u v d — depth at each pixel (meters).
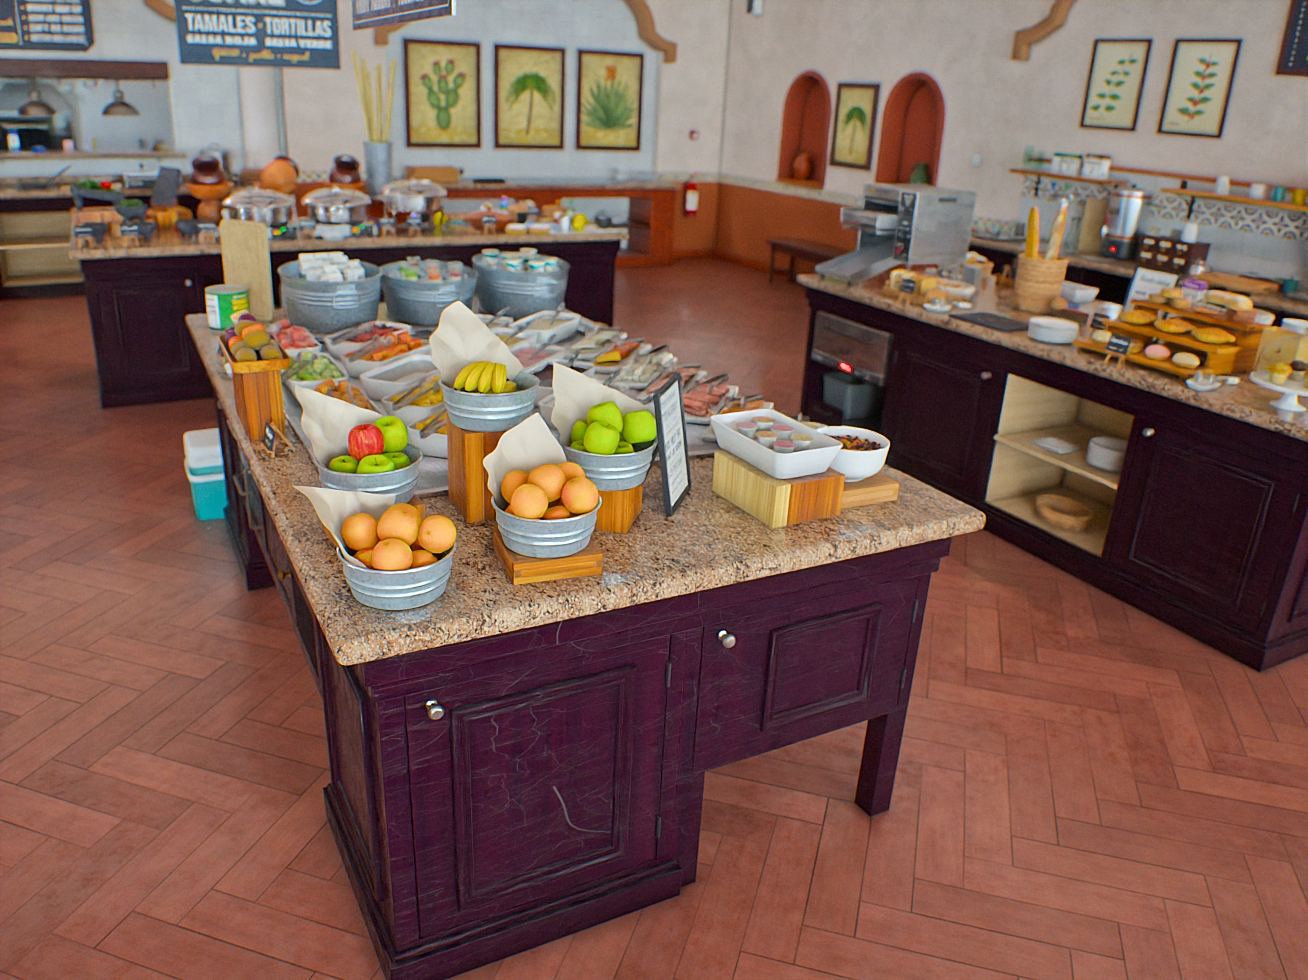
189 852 2.460
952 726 3.142
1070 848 2.629
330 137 9.604
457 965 2.149
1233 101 6.362
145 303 5.613
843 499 2.349
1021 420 4.575
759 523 2.253
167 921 2.249
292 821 2.590
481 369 2.123
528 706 2.004
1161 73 6.775
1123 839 2.668
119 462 4.916
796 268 10.761
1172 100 6.734
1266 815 2.778
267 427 2.517
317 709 3.064
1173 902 2.451
